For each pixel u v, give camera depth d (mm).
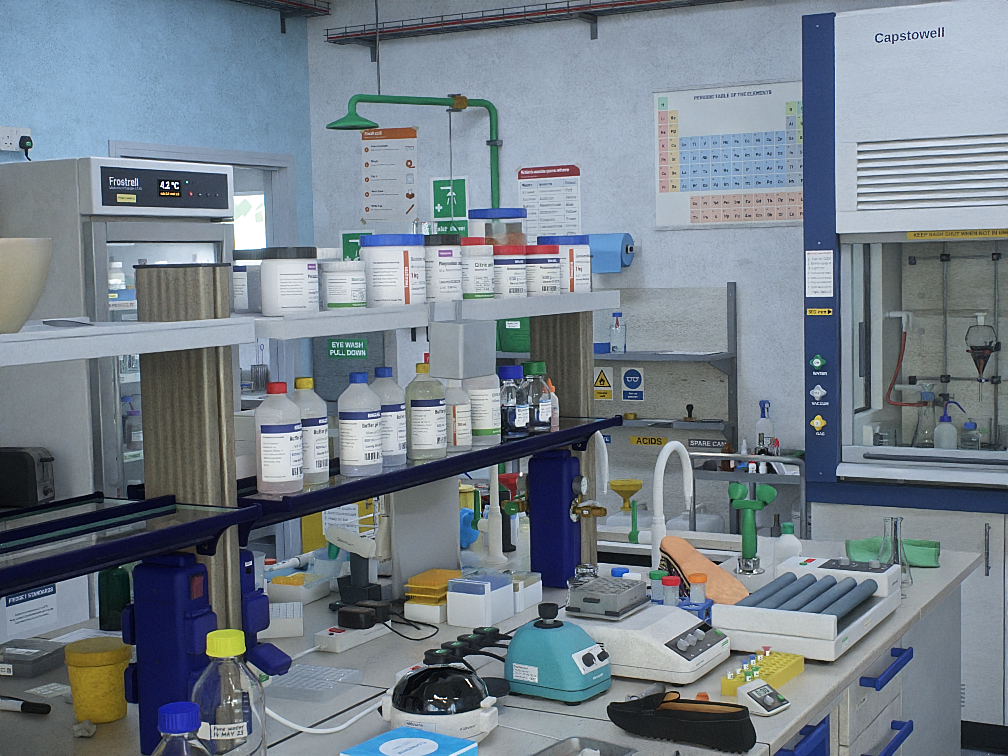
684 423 5895
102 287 4711
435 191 6562
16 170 4813
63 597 4623
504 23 6275
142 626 2198
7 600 4425
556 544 3270
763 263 5853
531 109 6300
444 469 2587
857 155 4764
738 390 5945
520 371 2926
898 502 4787
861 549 3540
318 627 2981
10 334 1728
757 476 5190
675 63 5967
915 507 4761
